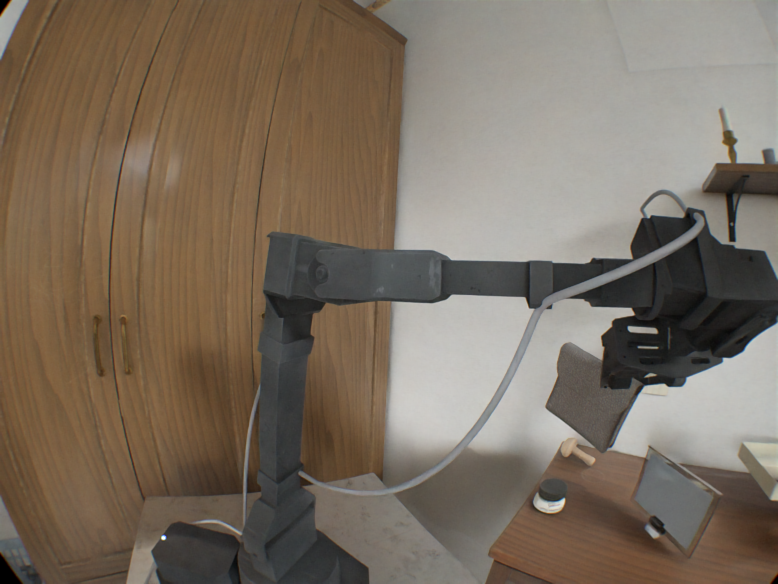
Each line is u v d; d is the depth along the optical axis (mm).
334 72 827
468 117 895
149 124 473
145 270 515
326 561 266
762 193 345
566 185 700
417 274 176
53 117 307
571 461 567
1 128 226
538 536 356
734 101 361
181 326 578
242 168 662
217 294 647
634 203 581
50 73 274
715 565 176
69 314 385
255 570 229
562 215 712
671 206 516
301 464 273
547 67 701
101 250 433
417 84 1038
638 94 537
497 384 827
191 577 214
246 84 634
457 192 929
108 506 393
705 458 413
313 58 766
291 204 779
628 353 212
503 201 826
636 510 355
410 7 1064
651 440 520
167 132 512
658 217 157
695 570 186
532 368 760
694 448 439
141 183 484
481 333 870
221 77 577
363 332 993
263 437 239
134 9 365
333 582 247
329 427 901
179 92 511
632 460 516
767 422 318
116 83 393
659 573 210
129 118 435
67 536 295
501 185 829
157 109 479
